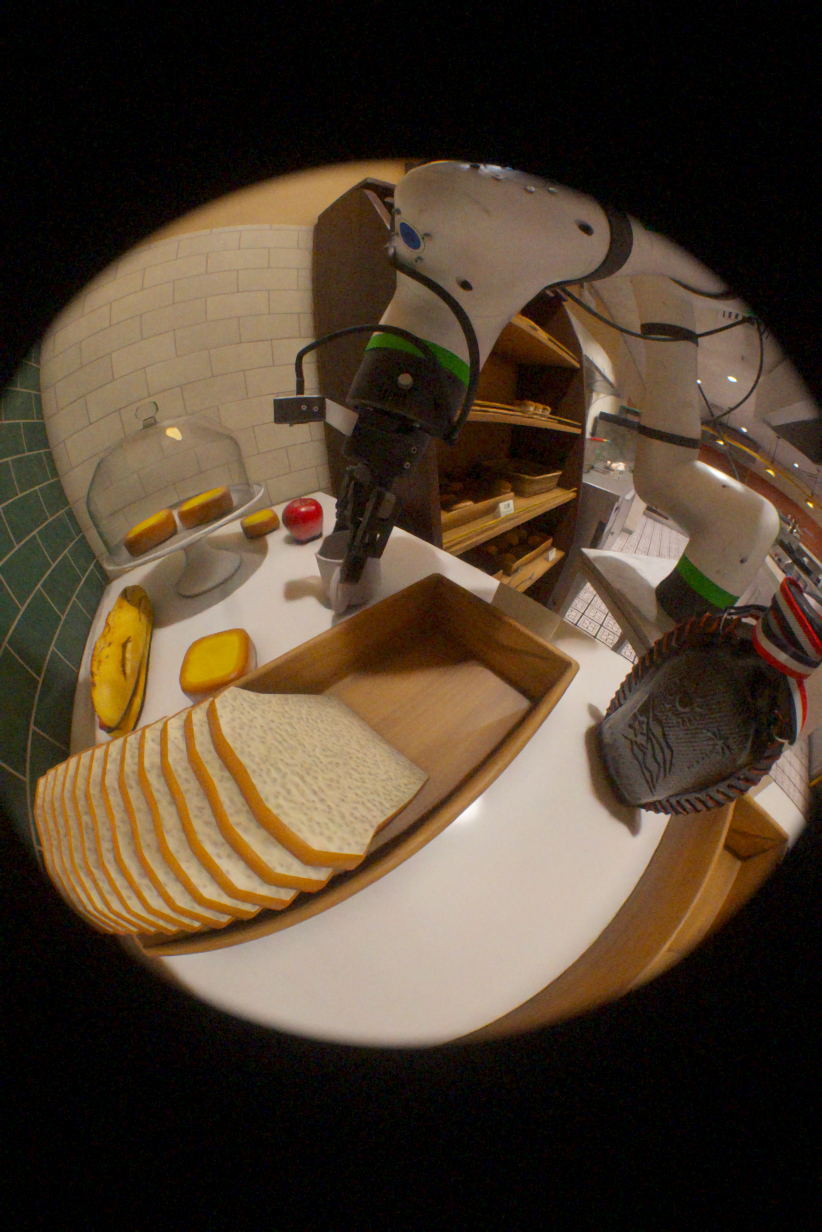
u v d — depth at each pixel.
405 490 0.486
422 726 0.191
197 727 0.093
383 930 0.079
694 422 0.192
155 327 0.170
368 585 0.284
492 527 0.667
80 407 0.159
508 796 0.151
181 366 0.278
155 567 0.406
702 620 0.096
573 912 0.071
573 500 1.026
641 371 2.049
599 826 0.119
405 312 0.120
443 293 0.075
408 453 0.202
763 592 0.604
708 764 0.066
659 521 3.107
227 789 0.075
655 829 0.100
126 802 0.051
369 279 0.230
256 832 0.065
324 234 0.164
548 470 0.995
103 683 0.142
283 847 0.066
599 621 1.490
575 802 0.138
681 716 0.093
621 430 1.581
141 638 0.226
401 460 0.203
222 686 0.189
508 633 0.196
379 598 0.317
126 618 0.216
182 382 0.305
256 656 0.250
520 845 0.122
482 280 0.065
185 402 0.339
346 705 0.204
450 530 0.649
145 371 0.228
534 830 0.128
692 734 0.082
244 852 0.056
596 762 0.159
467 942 0.069
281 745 0.109
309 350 0.138
